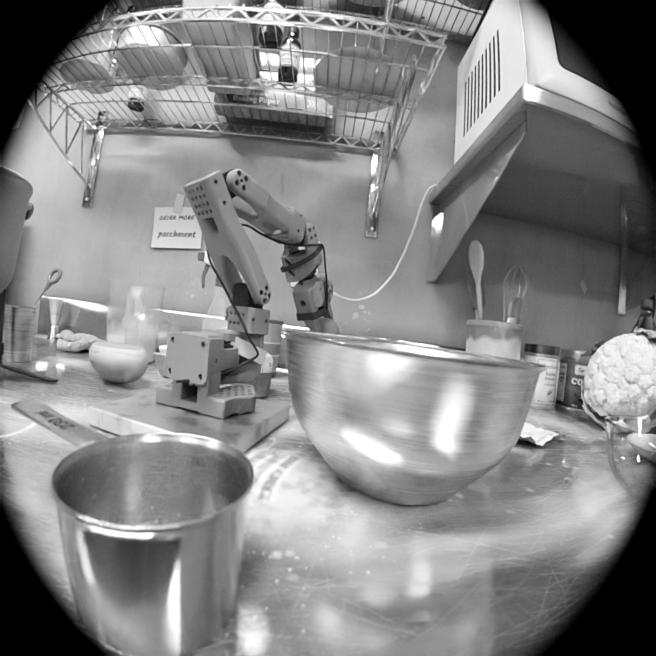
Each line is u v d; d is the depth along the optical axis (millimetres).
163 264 829
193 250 830
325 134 820
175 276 830
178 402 320
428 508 226
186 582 95
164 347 527
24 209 338
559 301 849
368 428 189
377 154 828
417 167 837
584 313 851
